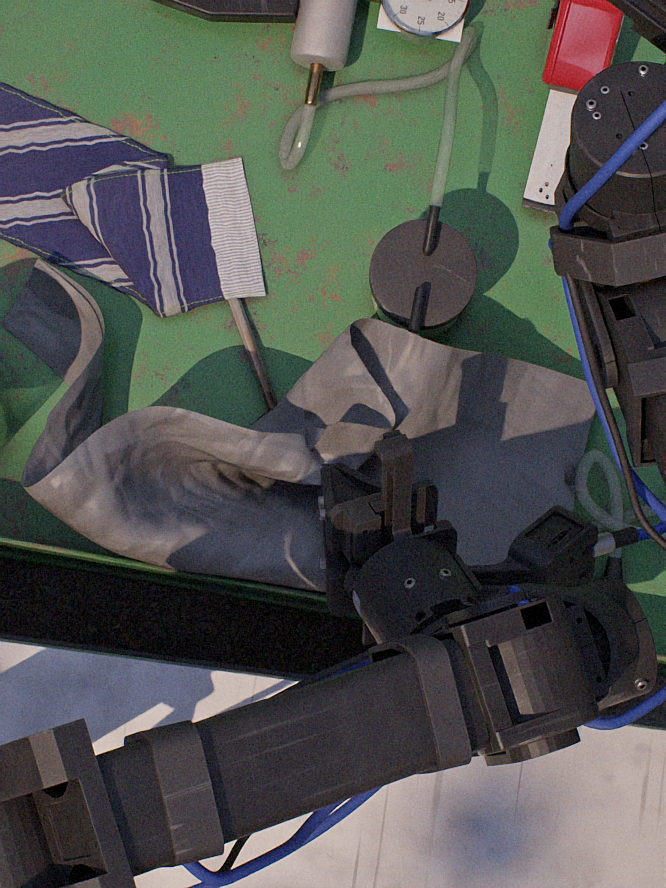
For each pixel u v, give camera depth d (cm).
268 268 134.6
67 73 135.7
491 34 135.9
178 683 129.5
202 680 129.5
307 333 134.3
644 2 113.6
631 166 101.8
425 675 100.2
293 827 128.8
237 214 134.7
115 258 133.4
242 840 104.2
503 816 128.9
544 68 130.5
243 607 191.5
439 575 114.5
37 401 133.9
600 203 104.8
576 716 102.9
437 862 128.6
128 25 135.9
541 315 134.4
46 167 134.9
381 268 127.2
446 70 135.7
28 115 135.2
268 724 96.5
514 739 101.1
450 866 128.6
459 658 101.4
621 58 135.8
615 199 103.8
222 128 135.4
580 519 118.7
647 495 107.5
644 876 128.6
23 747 92.3
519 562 117.4
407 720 99.6
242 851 128.7
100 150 135.0
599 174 100.6
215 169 134.9
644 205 103.8
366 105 135.5
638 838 128.8
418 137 135.4
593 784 129.0
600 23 128.6
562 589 112.3
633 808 128.9
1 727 129.3
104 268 134.3
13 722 129.3
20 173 134.9
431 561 115.5
